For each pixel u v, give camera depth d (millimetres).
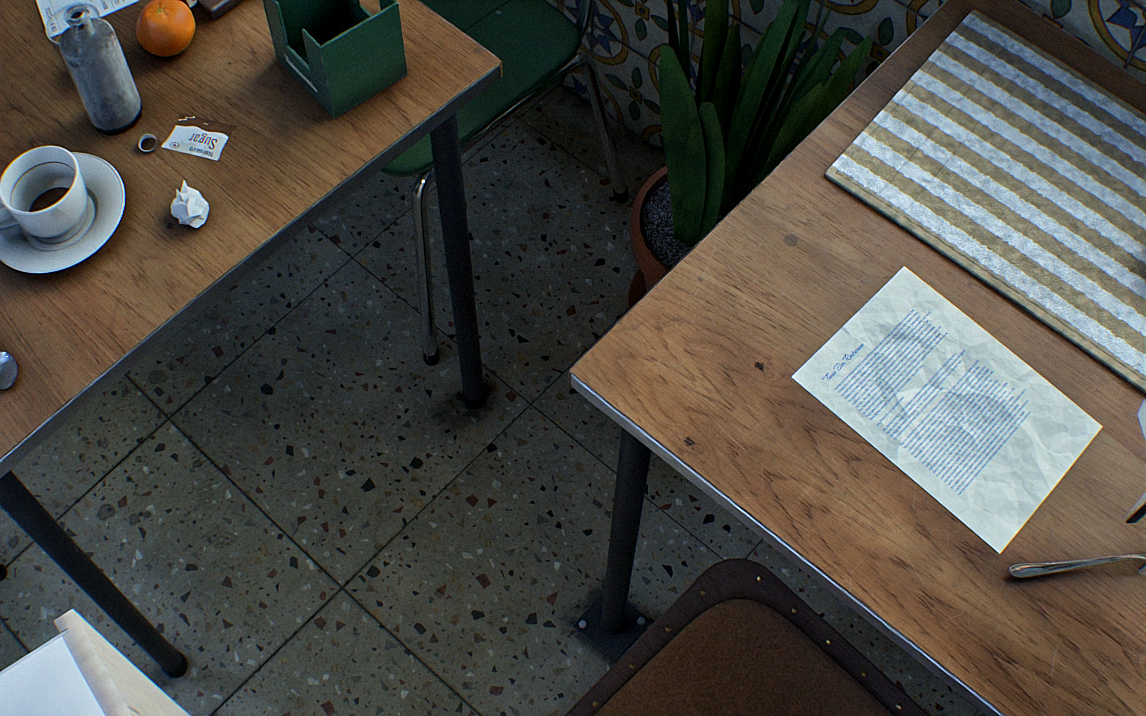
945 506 1034
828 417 1075
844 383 1091
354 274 2026
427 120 1234
